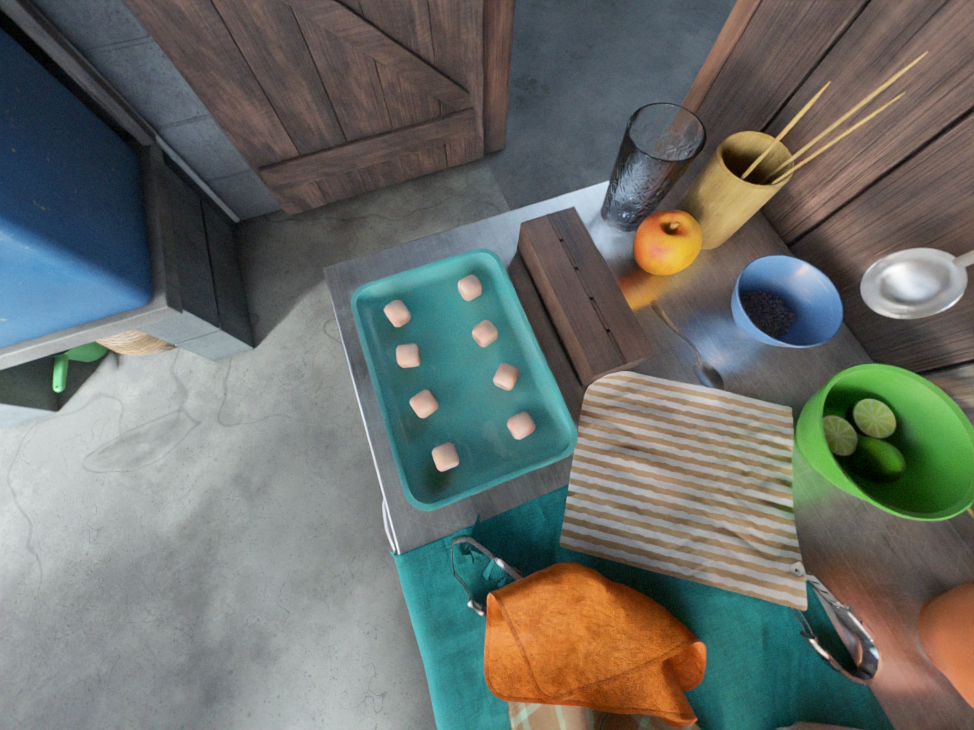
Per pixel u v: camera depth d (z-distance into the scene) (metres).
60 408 1.216
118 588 1.051
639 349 0.361
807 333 0.389
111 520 1.108
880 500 0.327
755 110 0.445
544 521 0.356
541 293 0.422
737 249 0.456
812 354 0.412
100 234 0.806
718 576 0.340
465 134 1.385
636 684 0.299
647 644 0.306
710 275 0.445
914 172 0.334
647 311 0.429
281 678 0.985
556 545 0.349
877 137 0.349
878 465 0.328
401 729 0.952
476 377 0.399
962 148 0.303
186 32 0.872
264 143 1.163
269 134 1.145
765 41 0.411
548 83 1.705
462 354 0.408
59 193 0.742
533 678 0.311
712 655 0.322
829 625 0.329
